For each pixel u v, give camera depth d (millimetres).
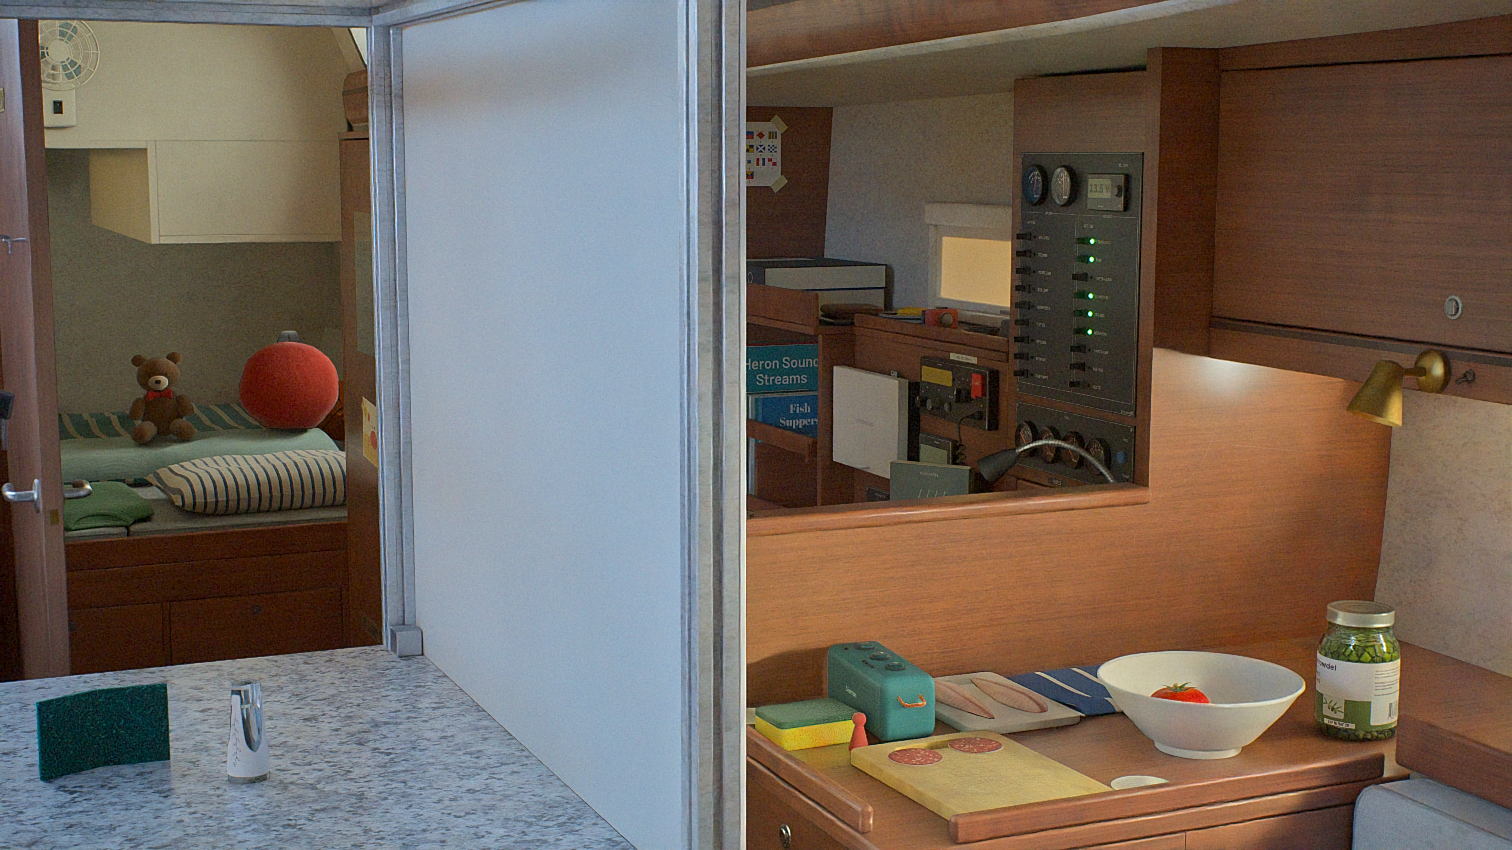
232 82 4804
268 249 6955
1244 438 2458
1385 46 2103
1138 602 2426
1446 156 2031
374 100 2670
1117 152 2702
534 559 2254
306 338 7051
